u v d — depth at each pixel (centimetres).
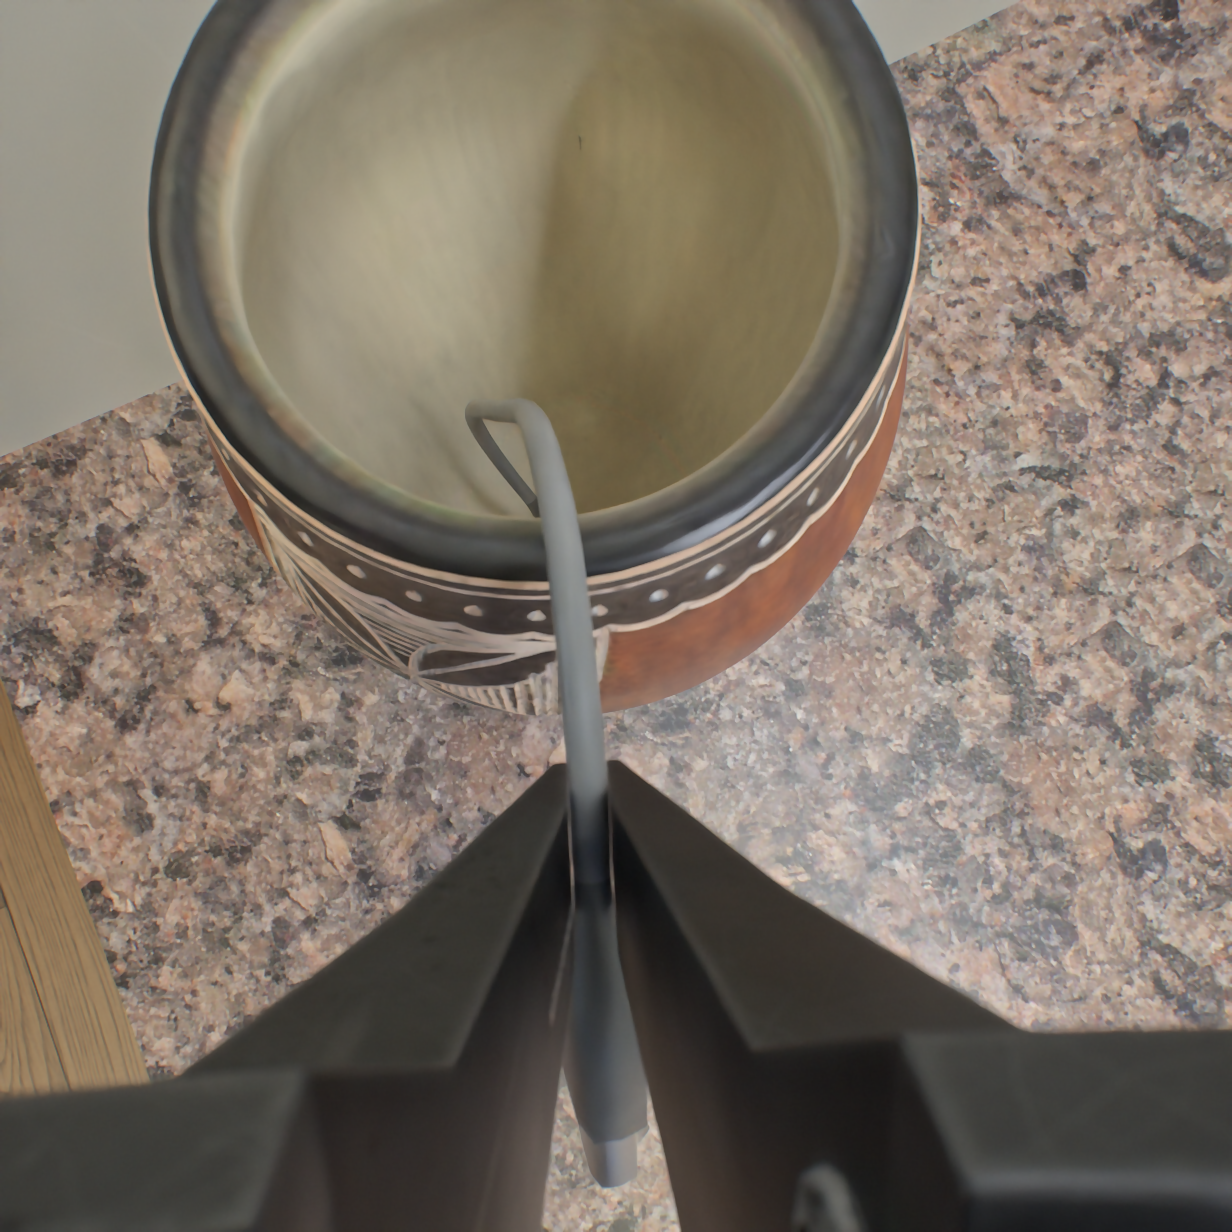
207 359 12.8
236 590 41.4
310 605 17.1
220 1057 5.5
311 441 12.9
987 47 44.0
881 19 40.5
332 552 13.5
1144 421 41.7
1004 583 41.0
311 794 40.3
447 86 18.8
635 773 10.3
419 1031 5.7
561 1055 9.1
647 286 25.8
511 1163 6.9
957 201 43.1
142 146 29.6
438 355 26.8
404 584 13.3
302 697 40.8
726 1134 6.1
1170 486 41.4
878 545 41.2
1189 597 40.8
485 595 12.9
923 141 43.5
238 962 39.5
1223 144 43.2
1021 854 39.6
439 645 15.4
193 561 41.6
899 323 12.8
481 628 14.2
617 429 32.5
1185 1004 38.8
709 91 18.0
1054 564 41.0
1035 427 41.8
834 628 40.8
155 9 25.8
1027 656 40.6
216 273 13.2
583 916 10.4
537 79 19.3
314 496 12.6
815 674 40.6
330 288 21.7
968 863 39.5
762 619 16.5
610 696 17.2
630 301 26.6
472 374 28.7
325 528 12.6
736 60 15.6
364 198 20.8
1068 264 42.7
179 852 40.1
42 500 42.0
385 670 40.9
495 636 14.5
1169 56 43.7
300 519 12.9
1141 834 39.6
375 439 25.5
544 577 12.4
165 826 40.2
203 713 40.8
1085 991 38.9
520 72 19.0
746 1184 5.8
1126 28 43.9
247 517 16.2
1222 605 40.7
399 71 17.4
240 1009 39.3
